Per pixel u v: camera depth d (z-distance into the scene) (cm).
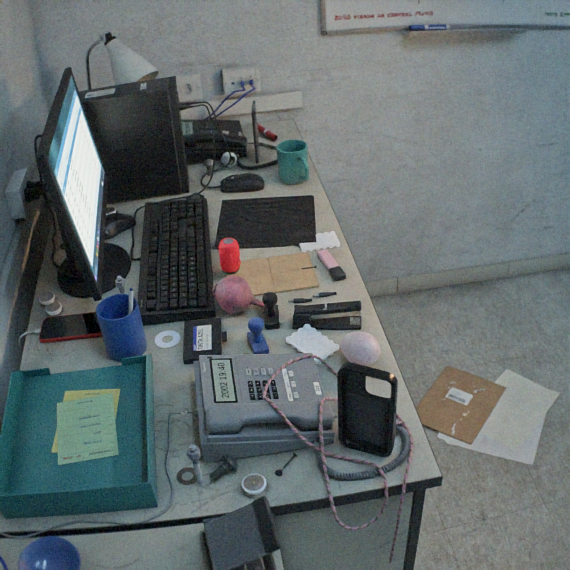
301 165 177.8
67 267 153.9
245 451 108.2
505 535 174.8
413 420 113.7
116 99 162.3
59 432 114.1
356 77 213.7
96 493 98.0
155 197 179.8
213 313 137.7
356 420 106.7
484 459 197.4
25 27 175.5
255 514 90.8
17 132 164.1
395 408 101.0
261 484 103.2
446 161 235.9
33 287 166.4
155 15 192.0
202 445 106.0
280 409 108.1
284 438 108.1
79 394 121.7
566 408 210.5
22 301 154.7
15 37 164.2
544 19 208.4
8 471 105.7
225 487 104.6
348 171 232.5
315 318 133.4
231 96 211.0
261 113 215.9
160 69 202.1
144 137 169.2
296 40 203.8
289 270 149.2
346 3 198.0
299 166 177.7
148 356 122.7
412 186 239.6
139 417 116.8
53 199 115.8
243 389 115.1
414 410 115.5
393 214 244.9
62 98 135.2
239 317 138.1
